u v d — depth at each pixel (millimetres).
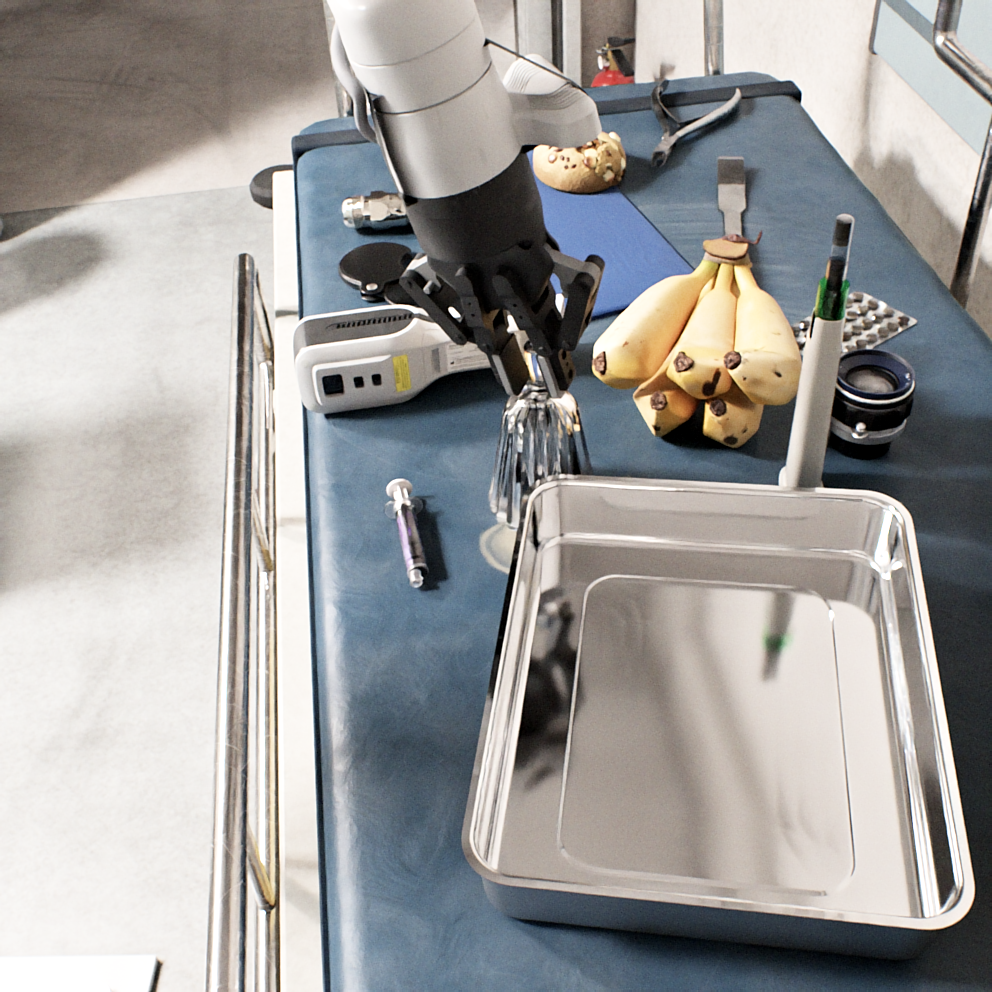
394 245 1104
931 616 746
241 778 692
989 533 797
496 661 670
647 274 1053
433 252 668
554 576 787
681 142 1248
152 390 2291
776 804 650
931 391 914
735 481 849
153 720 1696
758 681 713
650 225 1121
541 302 717
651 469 864
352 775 682
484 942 602
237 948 614
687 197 1160
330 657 751
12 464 2146
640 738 687
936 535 798
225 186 2905
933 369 934
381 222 1124
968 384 917
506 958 595
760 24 1873
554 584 782
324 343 896
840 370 843
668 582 777
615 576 783
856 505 758
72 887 1505
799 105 1304
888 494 831
